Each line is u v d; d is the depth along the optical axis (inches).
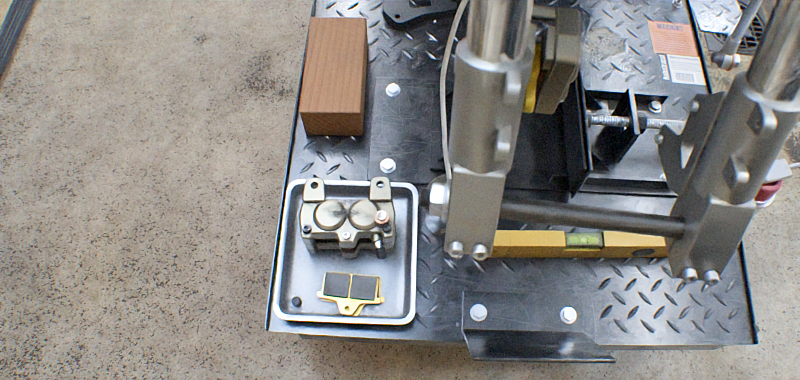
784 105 14.71
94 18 49.68
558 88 20.62
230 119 45.46
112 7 50.23
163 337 38.23
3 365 36.84
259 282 40.10
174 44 48.48
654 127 32.80
